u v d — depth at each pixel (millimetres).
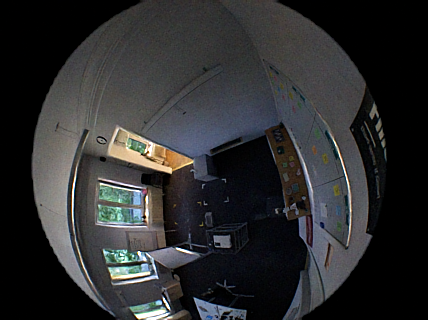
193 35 589
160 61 838
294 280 1031
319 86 285
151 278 2341
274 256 1672
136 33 333
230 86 1330
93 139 1681
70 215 362
